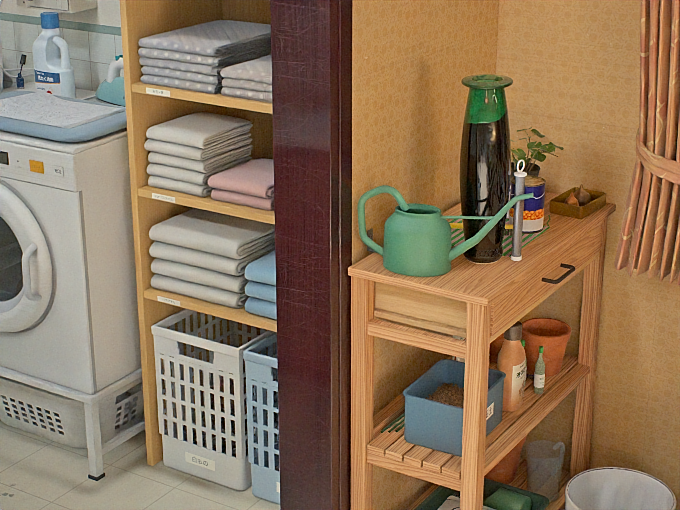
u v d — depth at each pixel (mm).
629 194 2853
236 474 3407
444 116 2888
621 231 2892
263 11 3366
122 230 3369
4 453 3617
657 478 3175
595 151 3003
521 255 2649
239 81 3019
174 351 3392
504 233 2777
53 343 3408
